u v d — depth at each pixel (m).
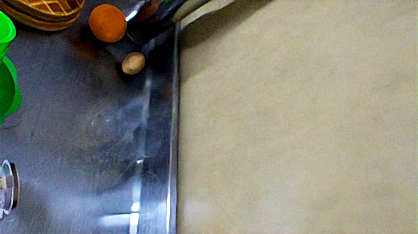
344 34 0.398
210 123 0.487
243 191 0.392
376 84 0.340
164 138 0.502
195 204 0.434
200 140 0.485
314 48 0.420
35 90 0.392
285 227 0.336
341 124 0.347
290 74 0.427
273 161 0.383
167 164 0.468
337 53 0.392
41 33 0.431
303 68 0.417
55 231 0.350
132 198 0.473
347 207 0.304
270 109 0.422
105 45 0.543
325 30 0.421
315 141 0.359
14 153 0.341
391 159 0.297
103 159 0.451
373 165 0.306
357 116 0.339
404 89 0.318
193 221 0.423
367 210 0.291
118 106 0.518
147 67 0.632
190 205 0.439
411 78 0.318
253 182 0.388
